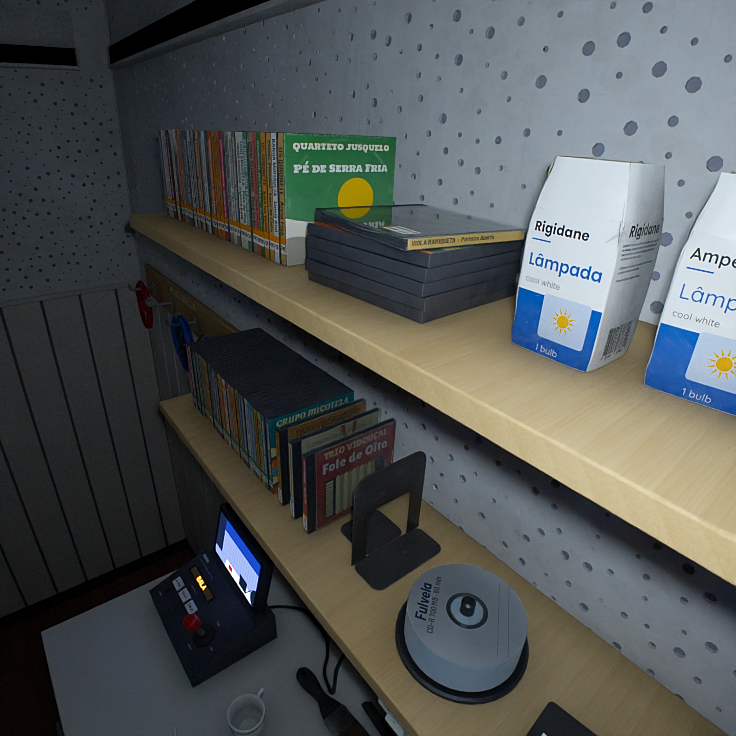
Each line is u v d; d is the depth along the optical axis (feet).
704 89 1.031
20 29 3.981
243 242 1.812
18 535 5.641
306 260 1.416
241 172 1.682
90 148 4.707
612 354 0.989
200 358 2.588
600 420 0.793
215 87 2.904
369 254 1.220
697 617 1.340
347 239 1.275
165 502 6.825
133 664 2.845
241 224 1.786
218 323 3.658
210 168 1.873
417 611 1.533
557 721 1.319
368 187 1.681
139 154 4.465
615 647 1.606
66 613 6.222
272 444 2.103
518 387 0.888
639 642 1.514
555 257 0.934
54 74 4.286
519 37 1.341
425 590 1.607
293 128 2.350
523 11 1.310
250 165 1.624
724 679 1.311
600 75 1.200
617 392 0.886
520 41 1.342
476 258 1.215
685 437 0.754
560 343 0.974
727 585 1.253
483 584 1.637
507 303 1.338
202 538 6.332
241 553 3.024
